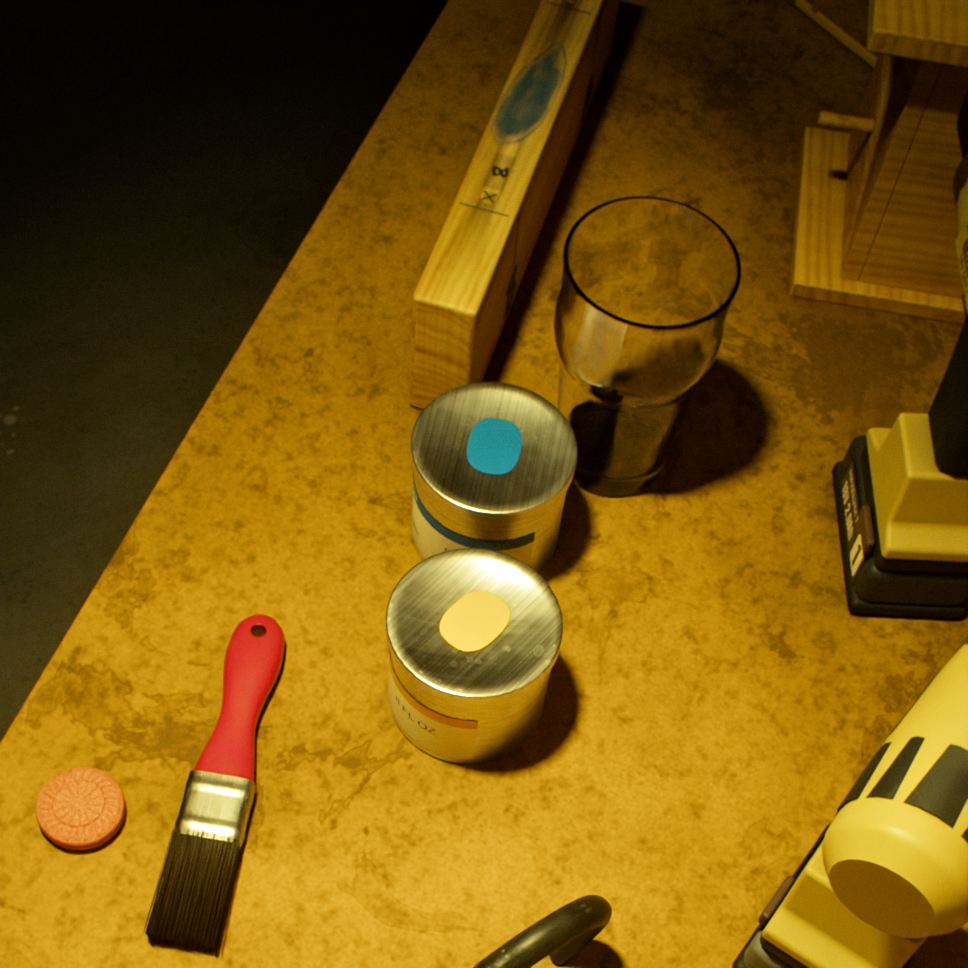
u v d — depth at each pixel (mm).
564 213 976
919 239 917
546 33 917
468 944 749
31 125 2230
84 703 791
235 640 799
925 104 835
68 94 2264
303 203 2203
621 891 768
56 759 776
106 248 2135
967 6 793
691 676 828
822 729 820
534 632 744
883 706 829
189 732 789
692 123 1022
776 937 696
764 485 891
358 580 839
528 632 743
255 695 786
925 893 530
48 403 2007
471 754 782
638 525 871
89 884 747
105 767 776
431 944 747
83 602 1876
